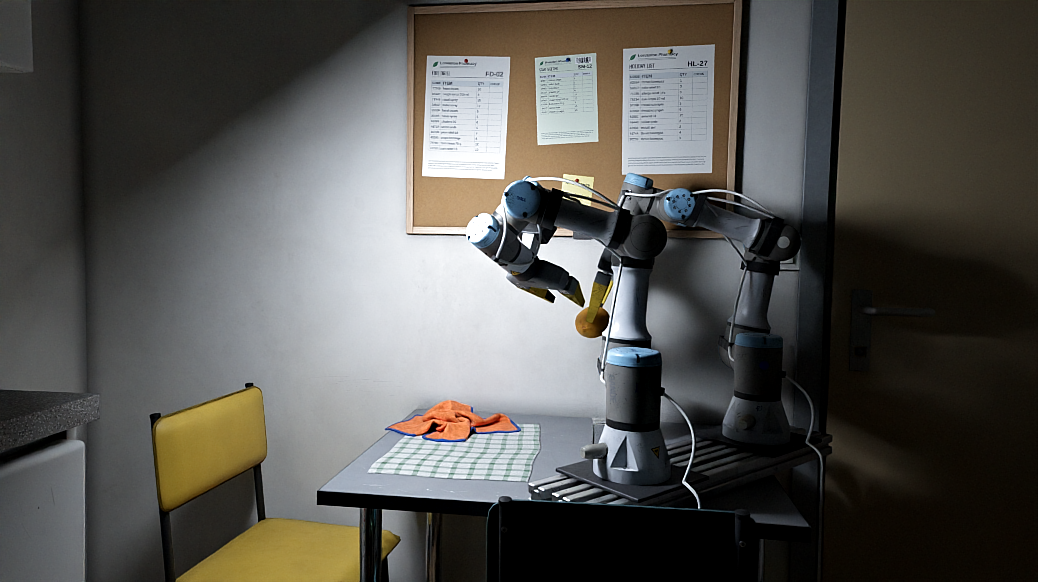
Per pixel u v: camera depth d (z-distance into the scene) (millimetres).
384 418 1804
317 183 1797
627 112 1660
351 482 1228
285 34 1788
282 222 1816
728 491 1217
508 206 1130
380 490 1190
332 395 1821
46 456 1006
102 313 1904
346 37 1765
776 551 1677
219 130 1828
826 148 1602
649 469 1104
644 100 1653
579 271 1710
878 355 1620
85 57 1871
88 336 1914
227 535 1885
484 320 1751
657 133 1653
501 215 1253
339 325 1808
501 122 1706
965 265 1584
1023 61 1547
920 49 1574
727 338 1506
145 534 1920
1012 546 1602
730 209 1633
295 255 1816
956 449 1607
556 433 1567
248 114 1814
